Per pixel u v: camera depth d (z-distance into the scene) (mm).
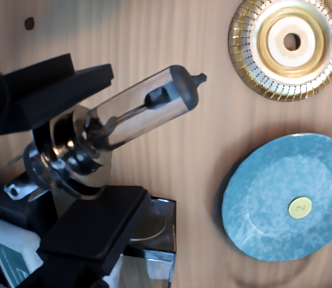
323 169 272
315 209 288
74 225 81
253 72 216
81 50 182
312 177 272
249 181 253
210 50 210
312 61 228
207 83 219
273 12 204
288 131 252
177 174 240
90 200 87
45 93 51
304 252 292
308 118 253
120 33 187
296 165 263
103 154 91
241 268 298
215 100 226
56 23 168
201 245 273
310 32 220
